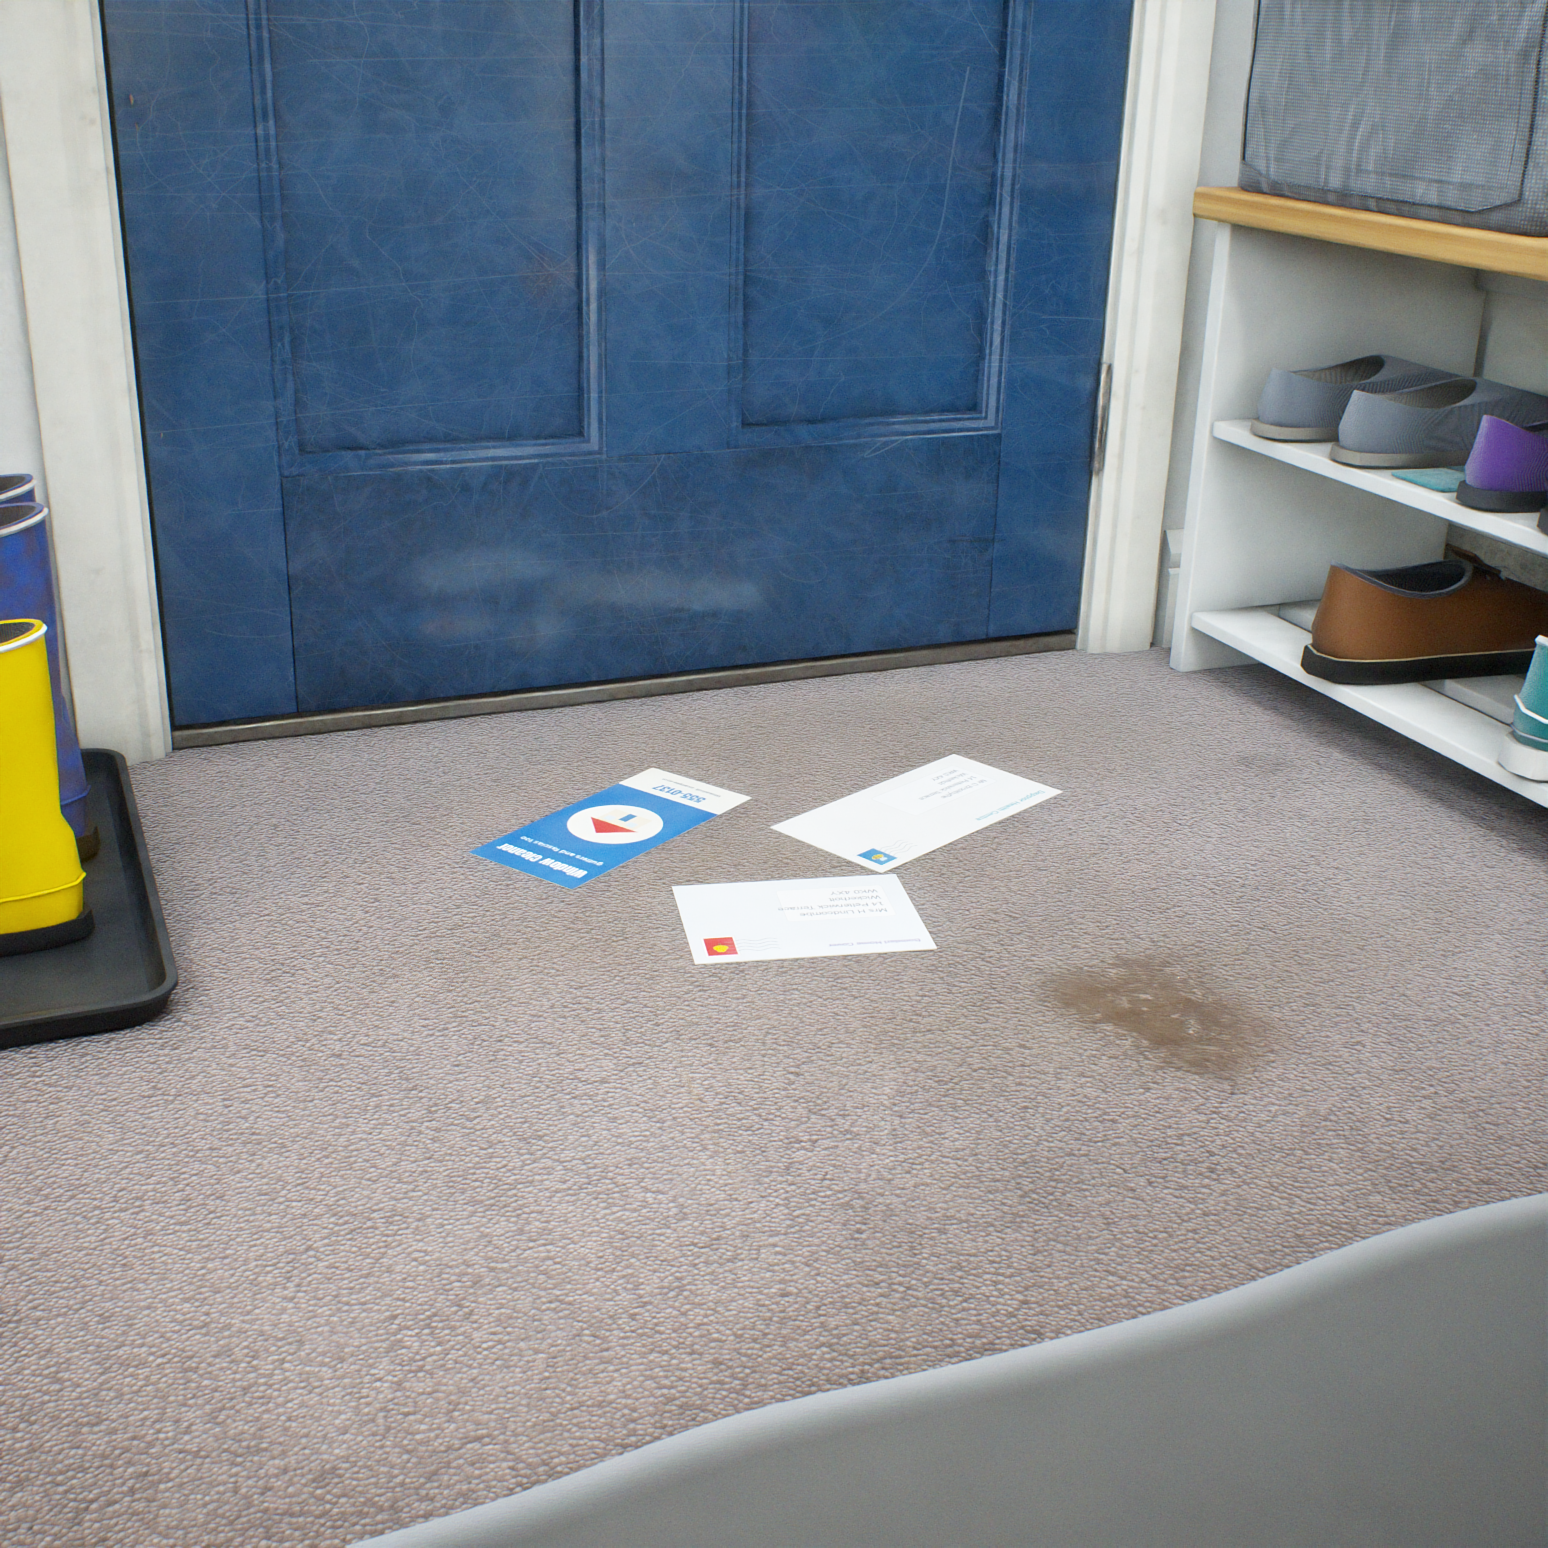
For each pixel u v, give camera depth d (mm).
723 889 1312
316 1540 751
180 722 1519
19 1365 842
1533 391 1754
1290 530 1769
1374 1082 1099
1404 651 1570
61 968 1176
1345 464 1539
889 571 1722
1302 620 1765
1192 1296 910
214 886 1298
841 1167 1003
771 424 1641
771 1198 975
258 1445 799
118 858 1327
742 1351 864
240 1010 1141
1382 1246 934
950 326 1679
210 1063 1084
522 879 1322
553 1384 840
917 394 1691
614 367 1554
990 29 1596
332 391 1491
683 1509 758
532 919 1265
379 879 1316
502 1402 828
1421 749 1608
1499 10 1308
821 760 1547
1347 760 1579
